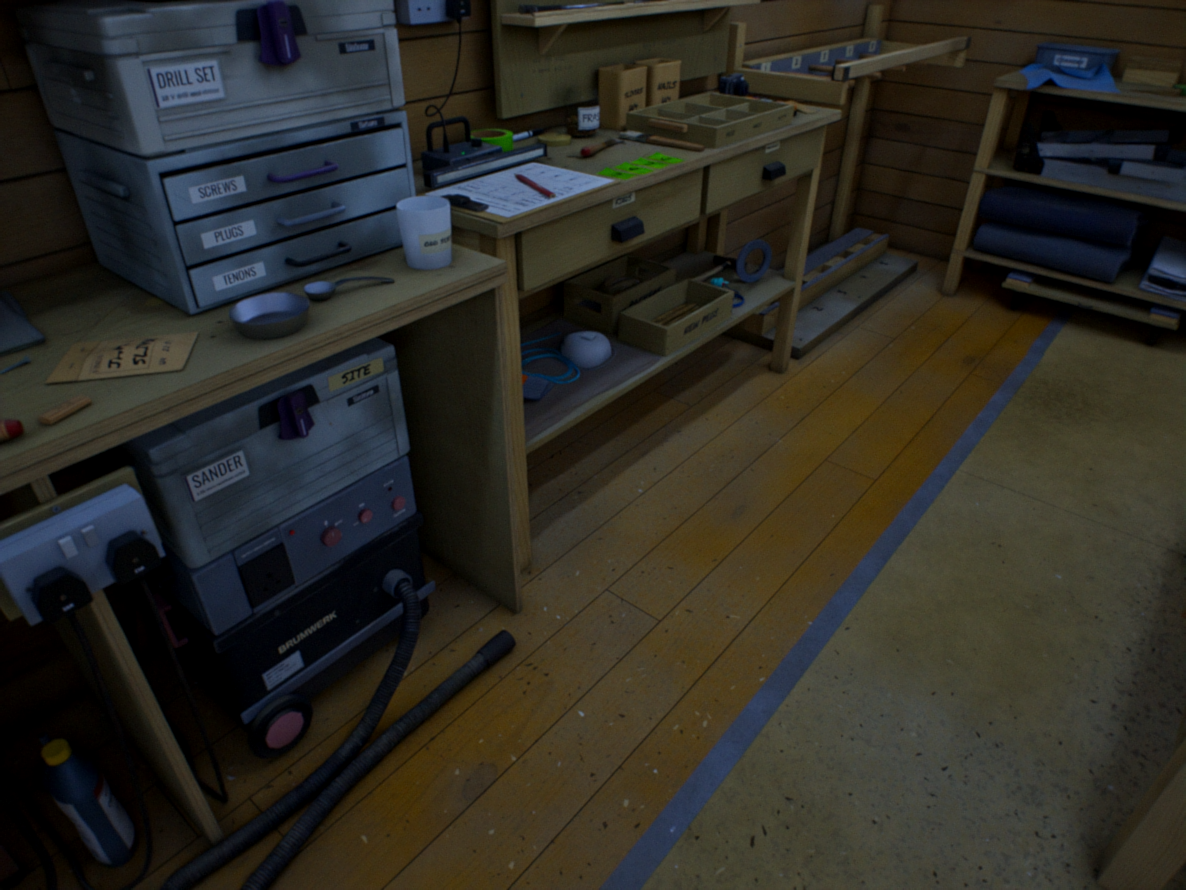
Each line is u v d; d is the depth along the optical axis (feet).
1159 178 8.083
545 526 6.142
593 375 6.018
